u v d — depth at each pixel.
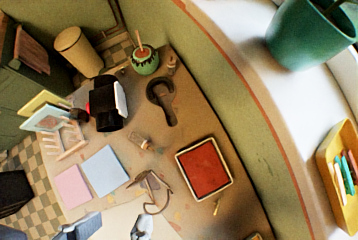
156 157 0.362
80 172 0.341
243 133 0.306
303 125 0.141
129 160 0.358
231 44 0.164
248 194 0.347
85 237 0.071
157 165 0.359
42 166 1.141
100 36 1.221
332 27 0.067
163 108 0.385
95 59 1.157
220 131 0.380
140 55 0.332
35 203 1.049
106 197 0.336
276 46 0.131
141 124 0.378
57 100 0.305
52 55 1.029
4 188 0.782
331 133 0.126
